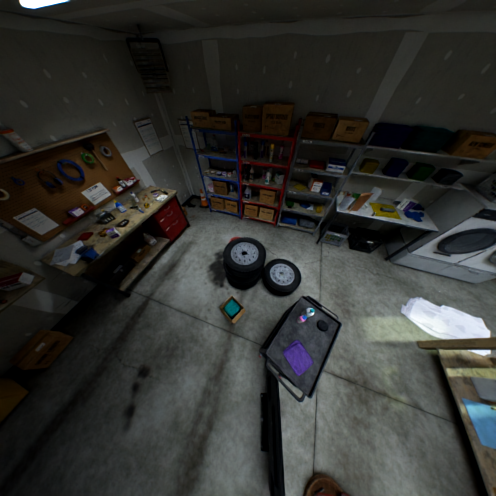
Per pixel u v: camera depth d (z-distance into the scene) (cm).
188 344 188.1
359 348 184.1
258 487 121.6
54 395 157.4
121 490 120.6
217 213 359.6
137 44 194.0
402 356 178.2
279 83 182.4
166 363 175.8
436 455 130.2
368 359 176.9
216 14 129.5
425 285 237.5
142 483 122.9
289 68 170.1
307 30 146.3
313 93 179.2
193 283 242.2
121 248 247.4
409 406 150.9
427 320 202.3
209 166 310.5
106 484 122.3
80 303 214.6
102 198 204.2
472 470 124.1
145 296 228.4
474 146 150.8
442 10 111.0
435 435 137.8
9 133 121.4
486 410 132.5
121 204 212.2
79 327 200.5
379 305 217.8
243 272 182.6
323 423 144.5
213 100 218.9
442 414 146.5
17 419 145.7
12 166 131.3
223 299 225.1
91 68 161.5
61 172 157.8
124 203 233.5
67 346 186.4
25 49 122.0
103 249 173.6
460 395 139.8
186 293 231.4
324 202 286.0
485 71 129.6
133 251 244.2
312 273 253.1
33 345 166.9
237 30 161.1
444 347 159.5
